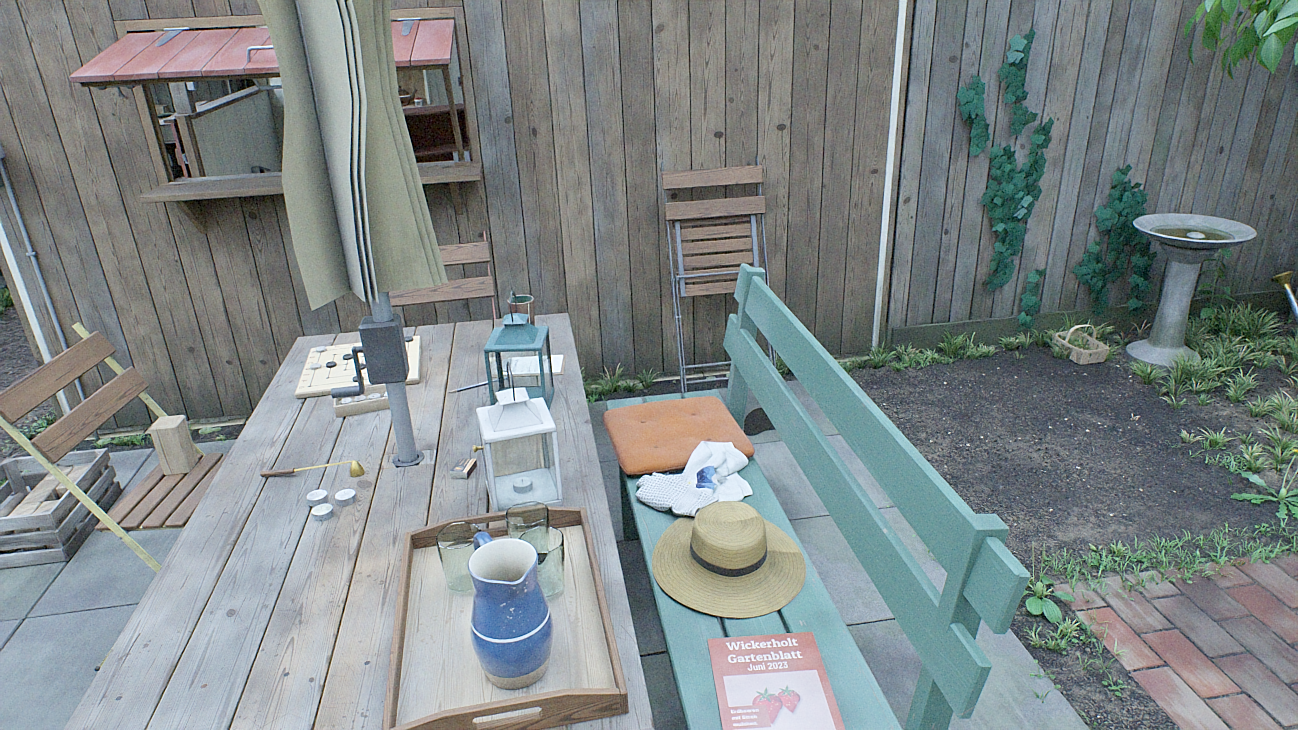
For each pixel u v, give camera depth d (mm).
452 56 6746
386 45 1412
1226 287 3830
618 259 3533
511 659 1118
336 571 1427
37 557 2681
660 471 2201
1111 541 2610
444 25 2978
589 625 1271
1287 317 4209
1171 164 3778
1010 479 2954
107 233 3163
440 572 1401
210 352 3411
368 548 1483
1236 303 4123
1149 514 2733
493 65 3147
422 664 1209
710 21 3209
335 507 1607
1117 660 2160
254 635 1289
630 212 3461
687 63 3258
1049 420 3331
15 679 2234
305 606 1347
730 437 2312
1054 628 2273
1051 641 2204
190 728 1127
